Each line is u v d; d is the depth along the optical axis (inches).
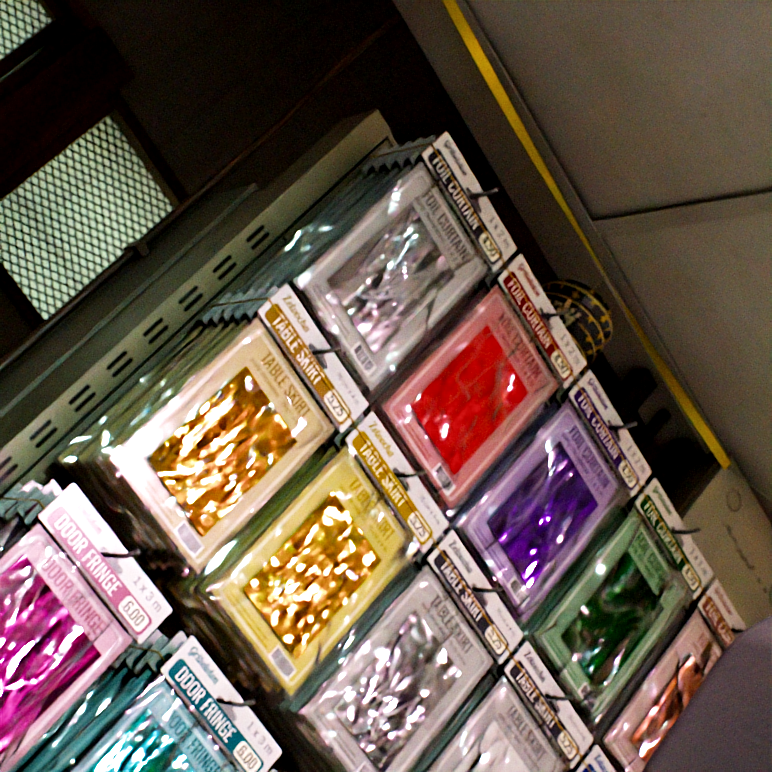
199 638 59.86
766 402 79.98
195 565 55.51
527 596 64.85
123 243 111.68
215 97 115.41
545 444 65.77
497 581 64.91
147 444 54.54
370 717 59.47
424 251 61.97
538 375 65.68
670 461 84.04
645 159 74.35
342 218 61.80
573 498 66.28
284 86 119.11
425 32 76.97
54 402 57.58
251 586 56.65
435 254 62.36
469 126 79.44
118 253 111.41
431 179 62.61
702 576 71.05
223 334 58.33
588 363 75.28
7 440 56.77
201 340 59.52
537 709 64.76
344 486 59.50
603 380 136.30
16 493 55.07
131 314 61.50
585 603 66.81
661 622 69.54
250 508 56.96
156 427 54.78
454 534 62.46
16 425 57.68
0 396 61.46
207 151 114.83
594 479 67.40
